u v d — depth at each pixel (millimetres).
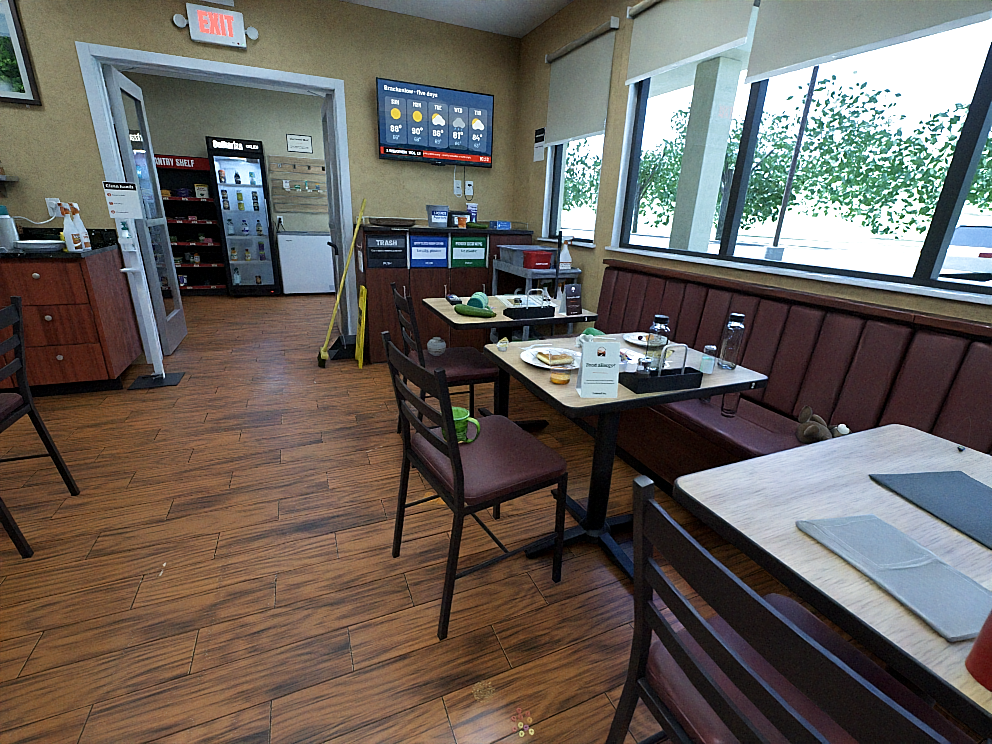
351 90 3444
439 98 3613
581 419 2693
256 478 2081
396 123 3547
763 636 483
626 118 2733
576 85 3136
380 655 1282
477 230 3615
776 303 1903
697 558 561
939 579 624
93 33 2810
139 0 2845
